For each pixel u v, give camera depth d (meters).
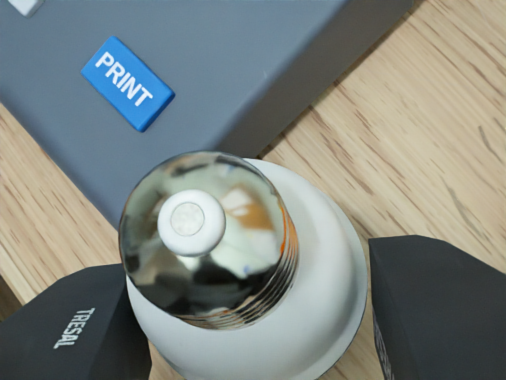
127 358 0.144
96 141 0.204
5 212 0.237
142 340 0.160
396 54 0.229
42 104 0.210
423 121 0.223
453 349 0.111
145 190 0.113
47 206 0.235
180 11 0.200
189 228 0.105
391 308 0.131
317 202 0.137
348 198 0.221
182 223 0.105
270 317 0.126
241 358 0.131
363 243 0.217
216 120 0.194
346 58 0.217
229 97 0.194
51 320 0.136
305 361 0.140
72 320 0.135
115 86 0.200
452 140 0.220
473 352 0.110
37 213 0.235
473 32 0.227
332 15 0.189
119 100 0.199
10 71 0.214
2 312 1.017
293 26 0.191
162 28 0.201
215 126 0.194
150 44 0.202
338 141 0.225
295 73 0.198
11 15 0.216
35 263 0.231
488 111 0.220
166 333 0.133
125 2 0.205
